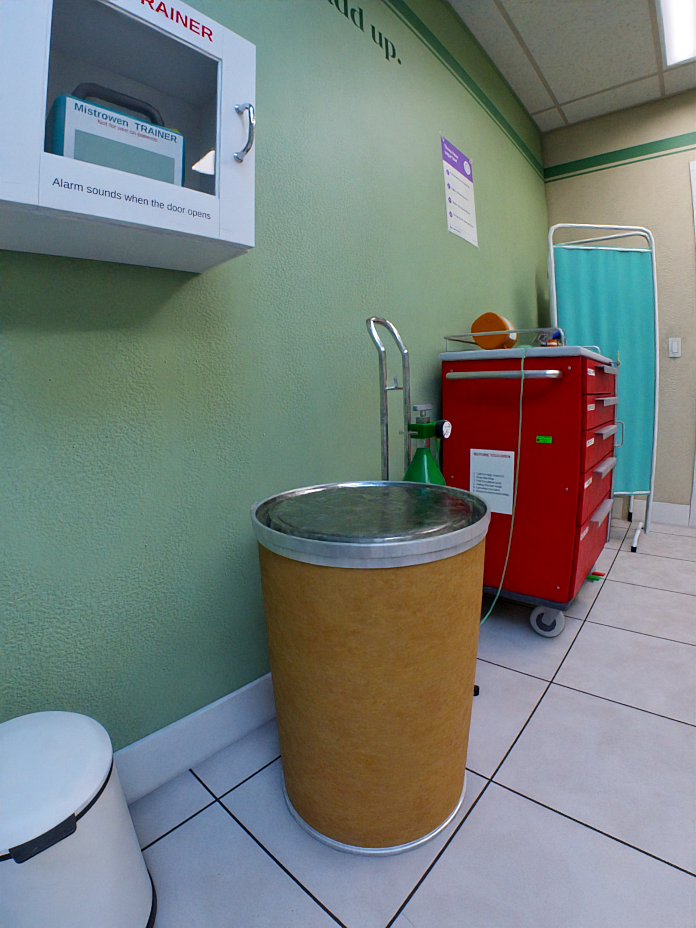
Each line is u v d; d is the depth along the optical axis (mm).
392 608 594
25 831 377
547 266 2392
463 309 1722
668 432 2354
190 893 580
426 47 1464
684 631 1274
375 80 1235
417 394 1488
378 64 1242
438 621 618
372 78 1223
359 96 1182
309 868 634
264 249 974
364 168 1220
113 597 755
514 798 757
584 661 1204
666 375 2326
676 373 2284
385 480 1083
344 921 542
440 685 639
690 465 2281
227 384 932
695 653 1146
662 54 1727
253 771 866
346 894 586
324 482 1176
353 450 1256
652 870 563
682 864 562
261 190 949
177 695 858
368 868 632
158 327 800
